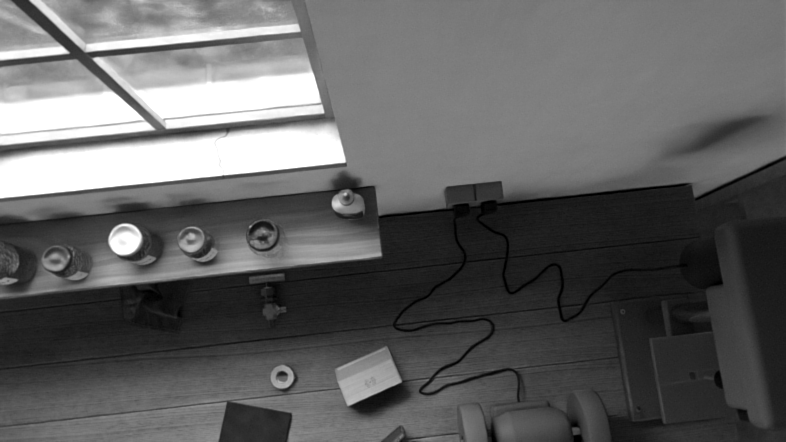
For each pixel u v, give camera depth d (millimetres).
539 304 1797
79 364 1757
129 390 1748
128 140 1268
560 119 1144
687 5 766
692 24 819
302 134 1275
